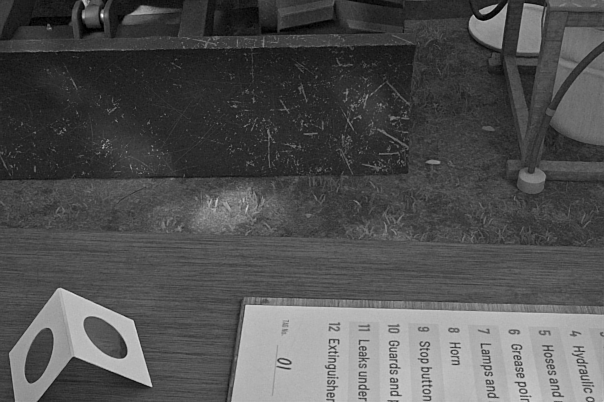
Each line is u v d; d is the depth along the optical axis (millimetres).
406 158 1990
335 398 437
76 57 1846
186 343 476
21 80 1908
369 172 2007
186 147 1988
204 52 1829
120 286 512
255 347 464
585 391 436
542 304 491
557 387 438
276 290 506
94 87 1923
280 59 1856
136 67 1877
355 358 457
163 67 1877
